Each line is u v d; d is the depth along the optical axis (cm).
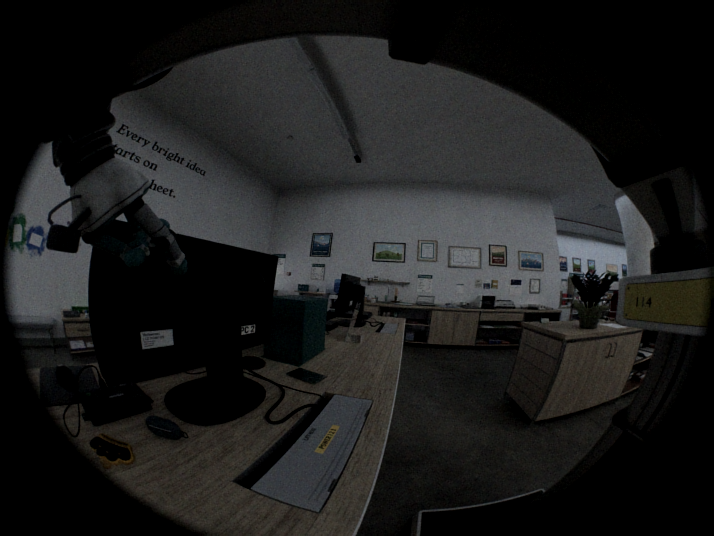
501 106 157.6
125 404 13.6
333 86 169.4
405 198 445.4
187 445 14.2
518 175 323.2
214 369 27.2
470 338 324.5
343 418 32.5
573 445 42.2
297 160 370.6
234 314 32.3
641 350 72.2
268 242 510.6
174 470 7.5
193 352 28.2
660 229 6.7
